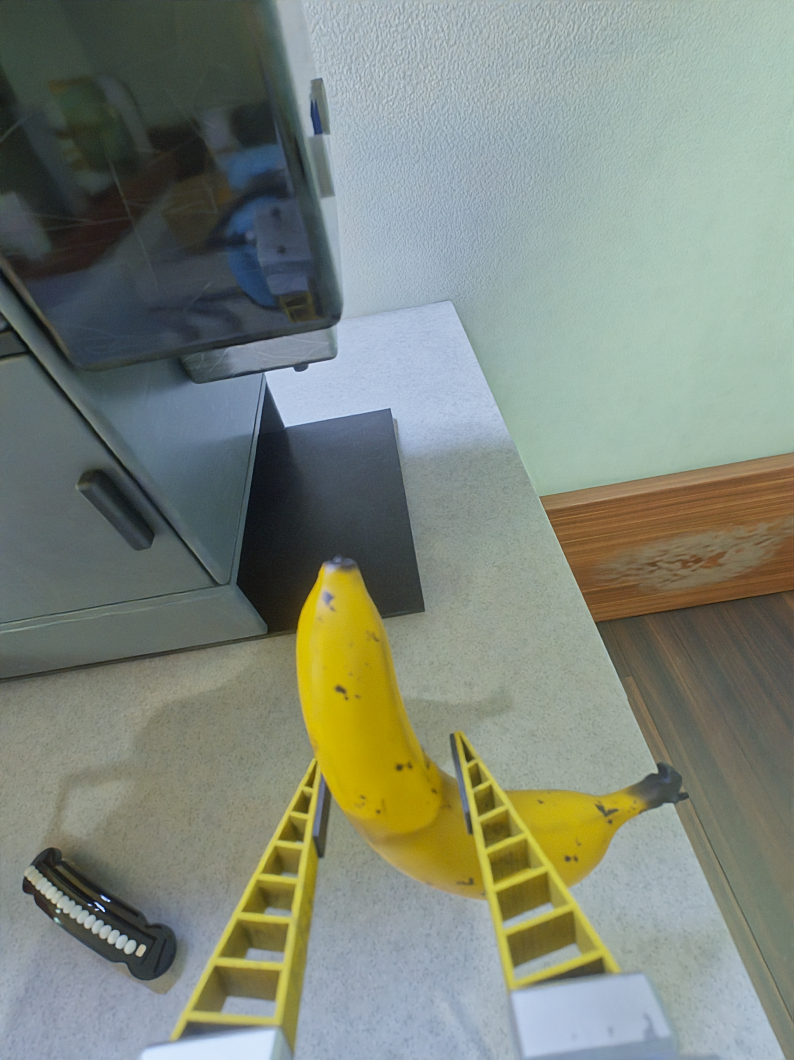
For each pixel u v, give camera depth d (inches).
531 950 4.21
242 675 13.34
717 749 41.28
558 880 4.43
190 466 10.38
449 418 19.86
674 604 49.41
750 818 37.80
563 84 20.67
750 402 36.01
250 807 11.07
